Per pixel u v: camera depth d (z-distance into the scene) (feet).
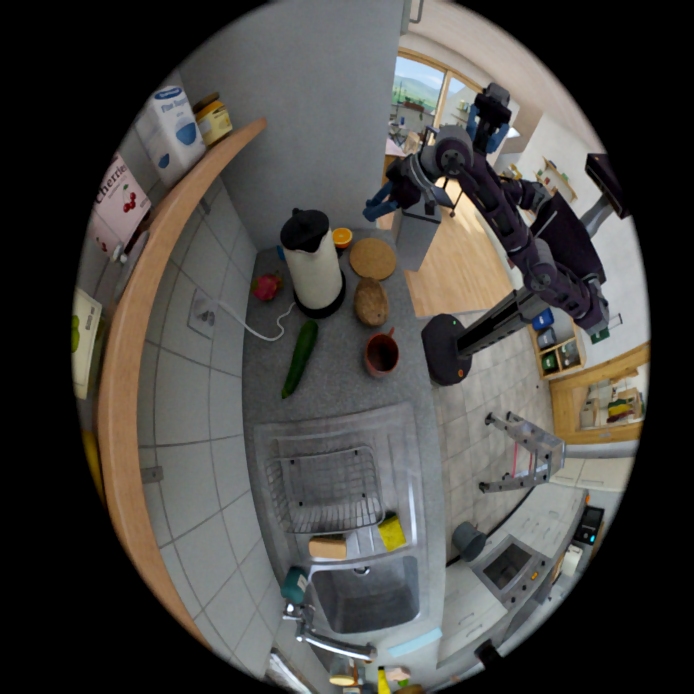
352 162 1.182
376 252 1.769
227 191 0.976
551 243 0.747
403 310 1.609
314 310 1.464
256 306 1.548
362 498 1.129
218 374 0.988
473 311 5.185
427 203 0.862
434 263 5.668
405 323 1.570
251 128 0.439
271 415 1.266
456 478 3.618
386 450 1.258
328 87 0.528
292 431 1.239
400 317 1.585
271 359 1.405
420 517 1.057
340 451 0.984
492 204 0.550
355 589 1.091
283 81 0.384
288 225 0.933
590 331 0.426
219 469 0.750
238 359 1.312
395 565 1.247
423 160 0.557
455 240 6.258
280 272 1.678
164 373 0.452
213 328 0.939
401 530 0.956
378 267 1.706
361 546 0.978
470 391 4.373
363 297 1.280
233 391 1.163
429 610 0.606
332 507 1.058
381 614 0.731
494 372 4.580
